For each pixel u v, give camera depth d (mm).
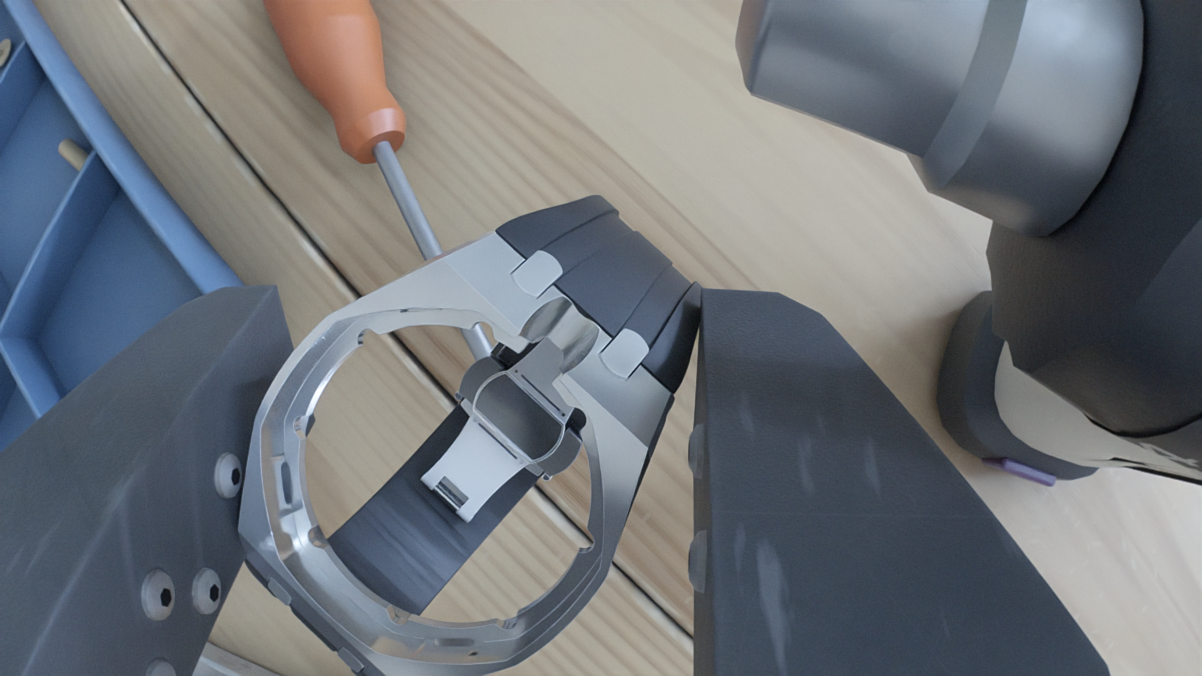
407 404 220
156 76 236
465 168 221
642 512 212
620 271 91
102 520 61
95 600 57
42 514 61
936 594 55
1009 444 177
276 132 228
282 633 222
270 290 98
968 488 64
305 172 226
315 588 88
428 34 224
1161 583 192
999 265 60
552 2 220
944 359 199
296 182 227
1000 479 201
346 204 224
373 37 208
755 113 212
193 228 222
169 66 238
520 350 88
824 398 76
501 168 219
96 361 231
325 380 91
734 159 213
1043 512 199
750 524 62
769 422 73
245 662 220
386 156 204
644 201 215
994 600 53
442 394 220
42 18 242
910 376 205
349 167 225
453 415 147
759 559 59
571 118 218
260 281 227
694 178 214
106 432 72
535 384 143
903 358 206
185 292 227
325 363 90
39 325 231
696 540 68
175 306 227
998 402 172
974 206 51
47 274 220
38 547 57
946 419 195
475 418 144
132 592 64
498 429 144
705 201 213
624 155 216
